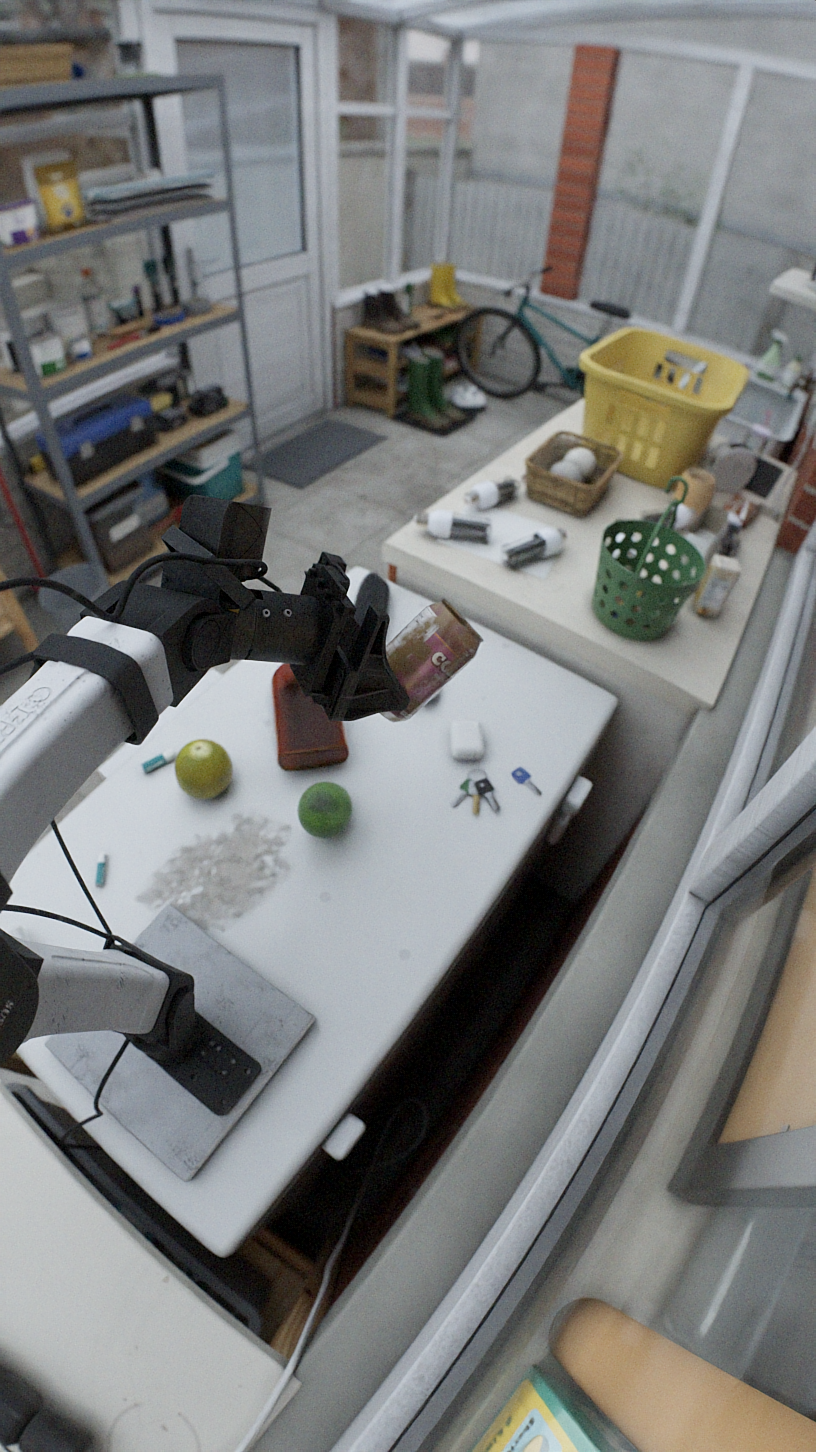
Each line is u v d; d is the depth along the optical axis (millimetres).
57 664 316
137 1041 523
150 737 863
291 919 694
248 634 449
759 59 1675
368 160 3932
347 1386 381
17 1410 310
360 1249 815
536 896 1619
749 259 3439
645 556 773
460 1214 476
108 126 1454
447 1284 438
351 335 2980
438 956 675
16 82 969
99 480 1917
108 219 1382
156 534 2387
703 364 2616
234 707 875
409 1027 662
